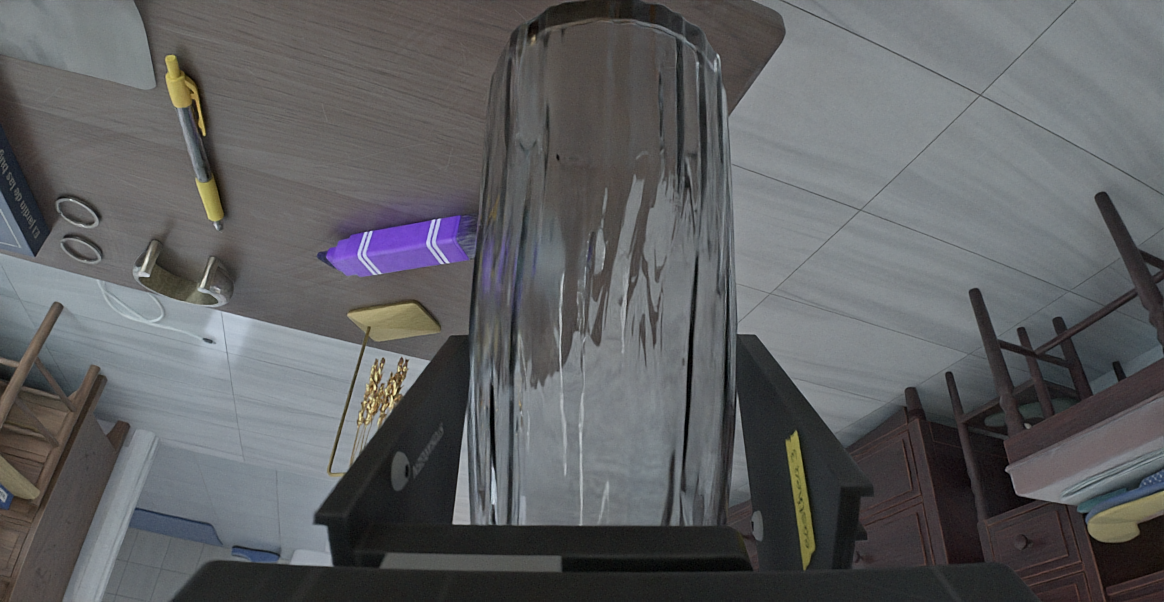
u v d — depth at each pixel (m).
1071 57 0.940
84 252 0.486
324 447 2.405
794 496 0.110
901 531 1.652
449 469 0.140
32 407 1.914
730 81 0.333
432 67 0.337
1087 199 1.174
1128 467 1.011
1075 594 1.201
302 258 0.476
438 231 0.422
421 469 0.119
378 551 0.085
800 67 1.003
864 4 0.909
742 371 0.153
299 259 0.477
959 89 1.010
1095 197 1.162
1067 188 1.157
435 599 0.071
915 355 1.652
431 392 0.126
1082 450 1.055
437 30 0.319
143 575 3.681
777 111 1.074
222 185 0.417
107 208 0.441
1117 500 1.009
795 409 0.115
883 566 1.675
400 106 0.359
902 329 1.562
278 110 0.365
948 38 0.939
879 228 1.283
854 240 1.317
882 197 1.215
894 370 1.718
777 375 0.131
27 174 0.416
